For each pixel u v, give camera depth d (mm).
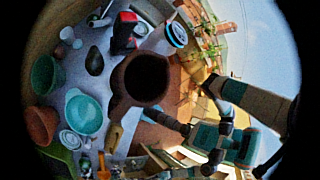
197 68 1820
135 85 271
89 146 106
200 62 1563
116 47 165
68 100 89
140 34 261
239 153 128
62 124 78
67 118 82
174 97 1779
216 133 316
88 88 165
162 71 157
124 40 153
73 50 115
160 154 1209
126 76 247
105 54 198
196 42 1089
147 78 229
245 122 1176
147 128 1259
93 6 101
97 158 137
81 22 105
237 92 108
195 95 1598
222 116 332
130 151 979
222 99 173
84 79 155
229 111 292
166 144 1630
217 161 193
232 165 601
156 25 360
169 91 1652
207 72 1412
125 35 132
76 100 122
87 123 141
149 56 128
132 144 1027
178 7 718
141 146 1044
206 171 180
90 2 73
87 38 142
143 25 278
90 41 153
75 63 128
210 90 222
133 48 223
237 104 102
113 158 184
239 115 1448
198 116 2245
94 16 104
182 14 770
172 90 1722
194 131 435
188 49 1362
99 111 172
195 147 348
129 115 261
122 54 241
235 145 187
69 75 115
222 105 266
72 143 83
